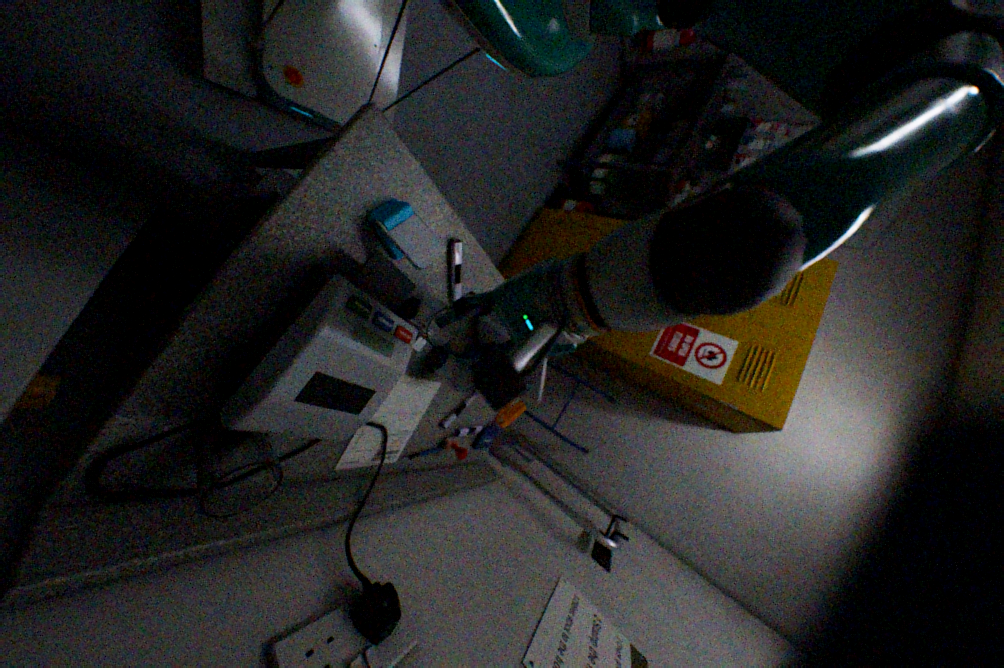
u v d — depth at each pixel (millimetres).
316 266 293
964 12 148
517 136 1620
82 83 520
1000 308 1016
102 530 212
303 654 227
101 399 330
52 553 183
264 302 278
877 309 1296
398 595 340
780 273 108
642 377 1448
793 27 222
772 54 244
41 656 154
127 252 658
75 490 213
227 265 247
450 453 738
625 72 2235
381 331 296
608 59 2037
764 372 1058
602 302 153
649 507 1365
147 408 233
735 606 1028
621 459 1517
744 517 1195
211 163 718
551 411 1807
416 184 363
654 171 1647
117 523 222
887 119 121
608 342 1396
